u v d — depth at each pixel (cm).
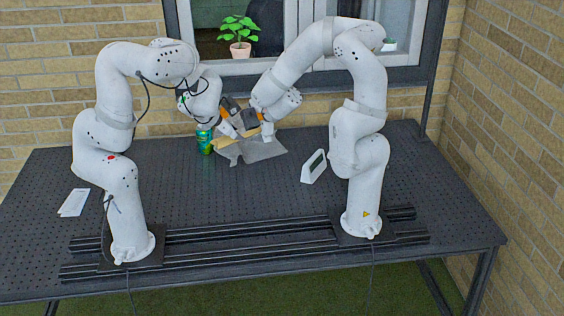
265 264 135.6
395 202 158.9
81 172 121.0
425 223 149.7
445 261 232.2
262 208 157.1
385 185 167.0
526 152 160.2
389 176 171.6
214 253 135.0
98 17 180.2
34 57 185.7
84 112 118.3
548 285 153.5
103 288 131.7
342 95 210.8
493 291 188.5
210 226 143.9
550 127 147.0
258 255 134.5
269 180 170.5
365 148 123.0
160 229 142.1
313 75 205.5
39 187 168.6
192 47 120.5
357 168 121.5
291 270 139.9
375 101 117.5
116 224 125.5
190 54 119.7
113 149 115.9
